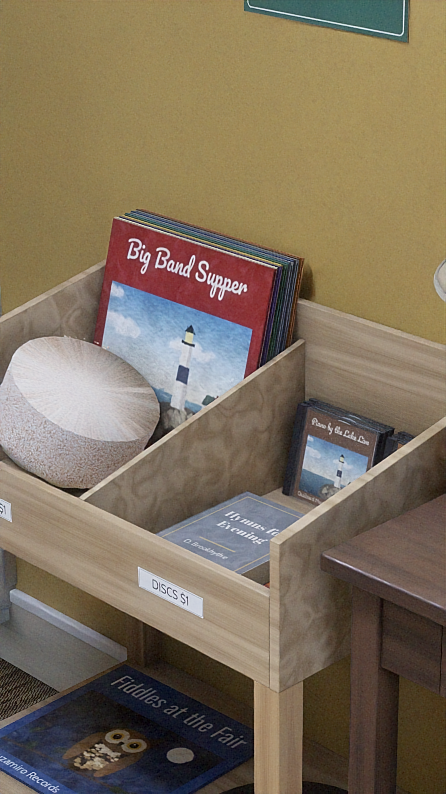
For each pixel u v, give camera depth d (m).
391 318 2.460
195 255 2.579
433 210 2.358
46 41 2.810
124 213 2.790
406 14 2.300
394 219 2.409
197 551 2.343
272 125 2.519
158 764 2.717
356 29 2.364
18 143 2.927
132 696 2.885
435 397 2.397
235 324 2.531
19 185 2.955
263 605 2.109
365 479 2.146
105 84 2.741
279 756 2.166
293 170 2.514
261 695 2.156
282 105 2.496
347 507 2.129
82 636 3.145
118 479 2.360
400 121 2.356
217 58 2.559
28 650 3.283
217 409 2.453
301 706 2.169
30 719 2.829
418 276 2.406
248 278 2.512
